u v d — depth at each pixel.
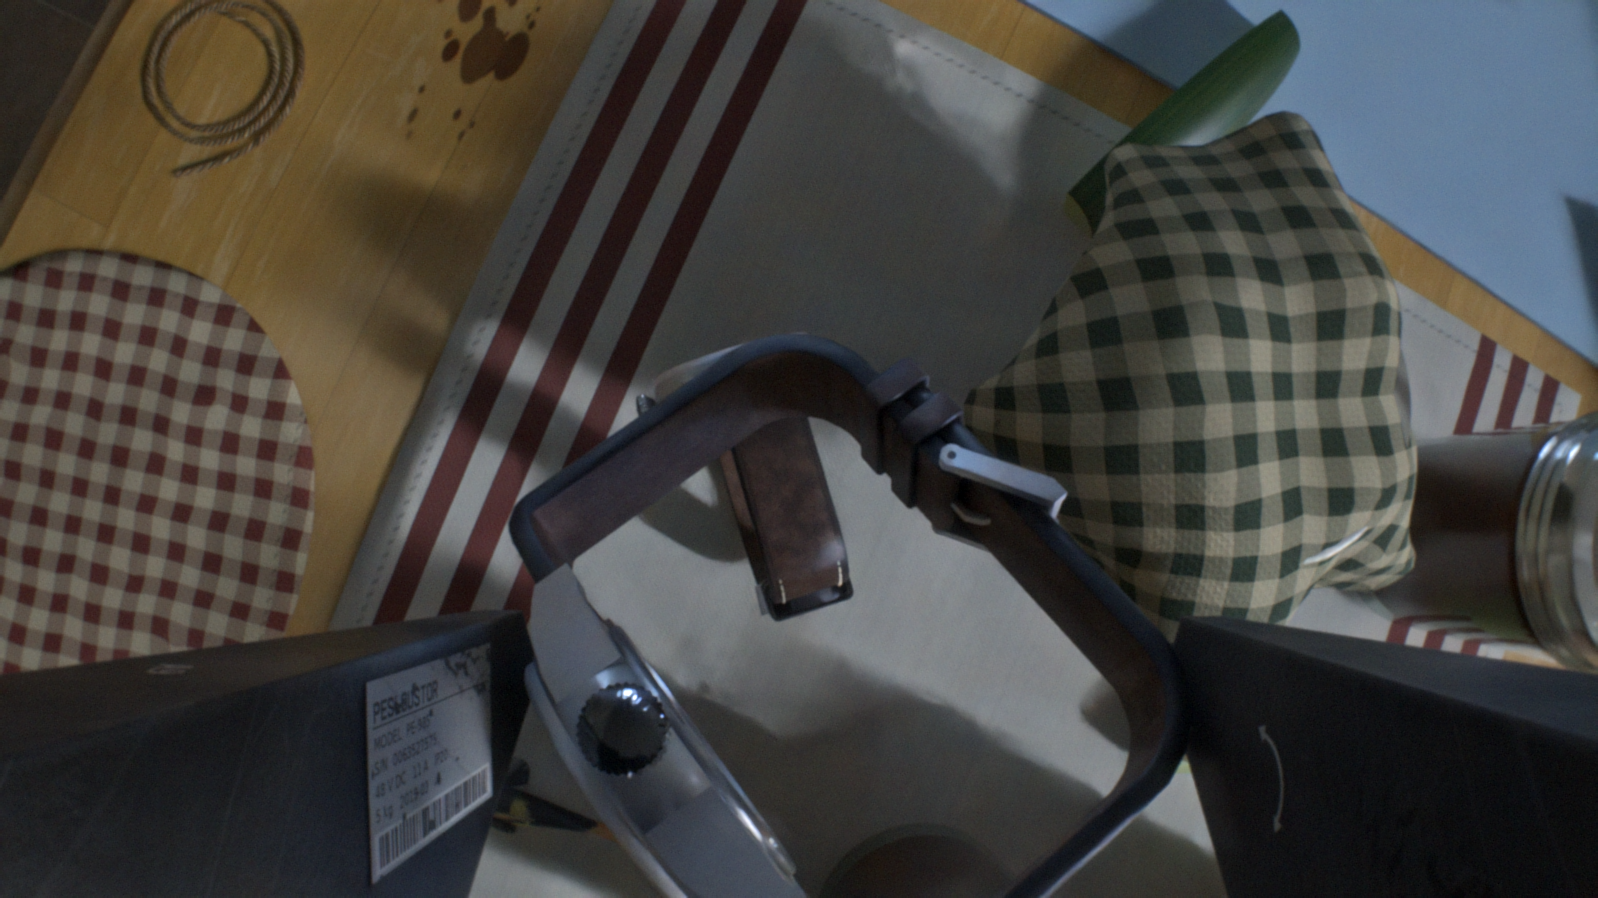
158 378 0.268
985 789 0.292
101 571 0.262
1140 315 0.195
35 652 0.259
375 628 0.095
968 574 0.294
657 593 0.283
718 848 0.095
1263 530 0.192
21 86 0.967
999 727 0.293
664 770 0.096
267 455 0.271
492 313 0.280
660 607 0.283
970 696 0.292
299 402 0.272
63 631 0.260
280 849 0.062
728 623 0.285
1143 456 0.191
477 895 0.272
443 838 0.091
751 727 0.284
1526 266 0.323
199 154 0.273
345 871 0.071
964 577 0.294
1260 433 0.191
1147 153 0.222
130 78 0.271
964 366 0.296
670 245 0.287
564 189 0.284
